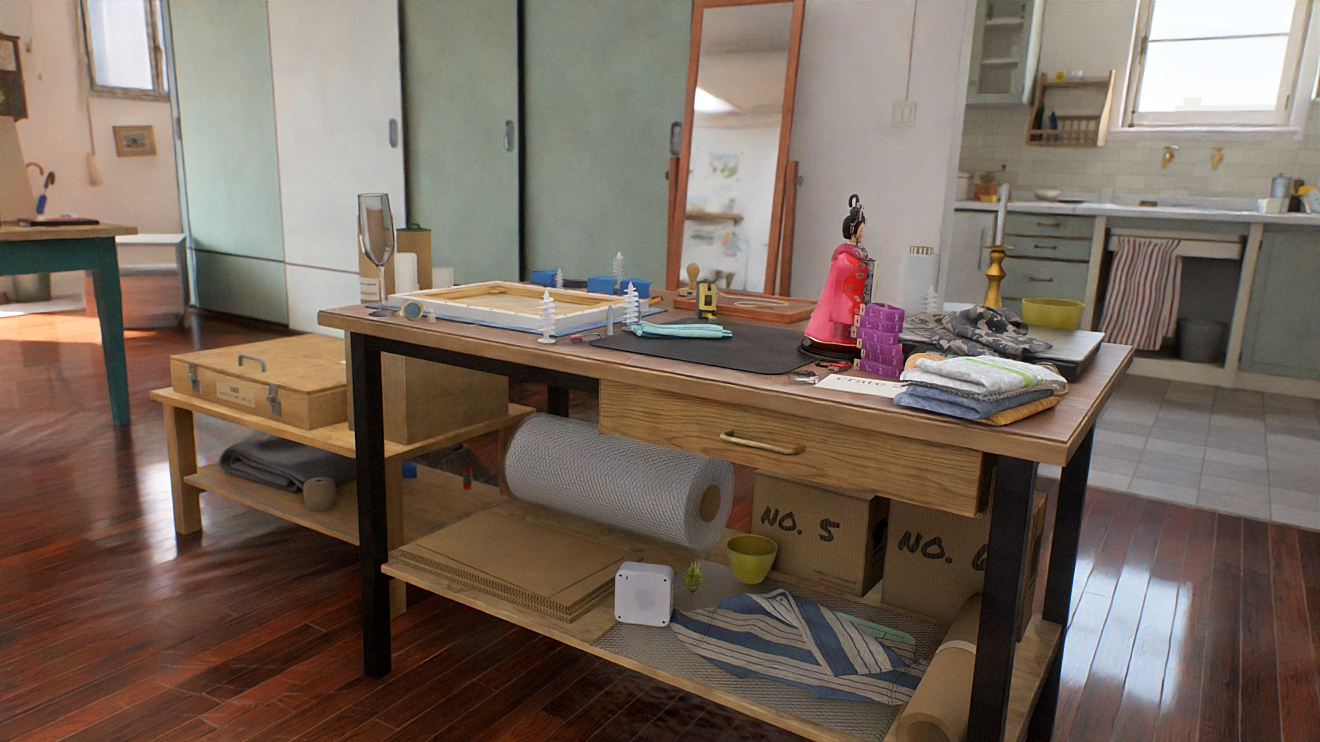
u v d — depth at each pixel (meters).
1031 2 5.064
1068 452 1.004
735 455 1.267
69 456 3.089
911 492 1.136
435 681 1.834
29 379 4.062
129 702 1.745
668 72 3.705
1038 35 5.255
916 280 1.651
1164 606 2.264
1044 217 4.967
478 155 4.298
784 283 3.308
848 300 1.348
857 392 1.184
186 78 5.437
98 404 3.708
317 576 2.271
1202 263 5.104
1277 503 3.013
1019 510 1.079
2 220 3.303
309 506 2.244
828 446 1.187
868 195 3.363
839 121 3.375
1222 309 5.090
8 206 3.327
